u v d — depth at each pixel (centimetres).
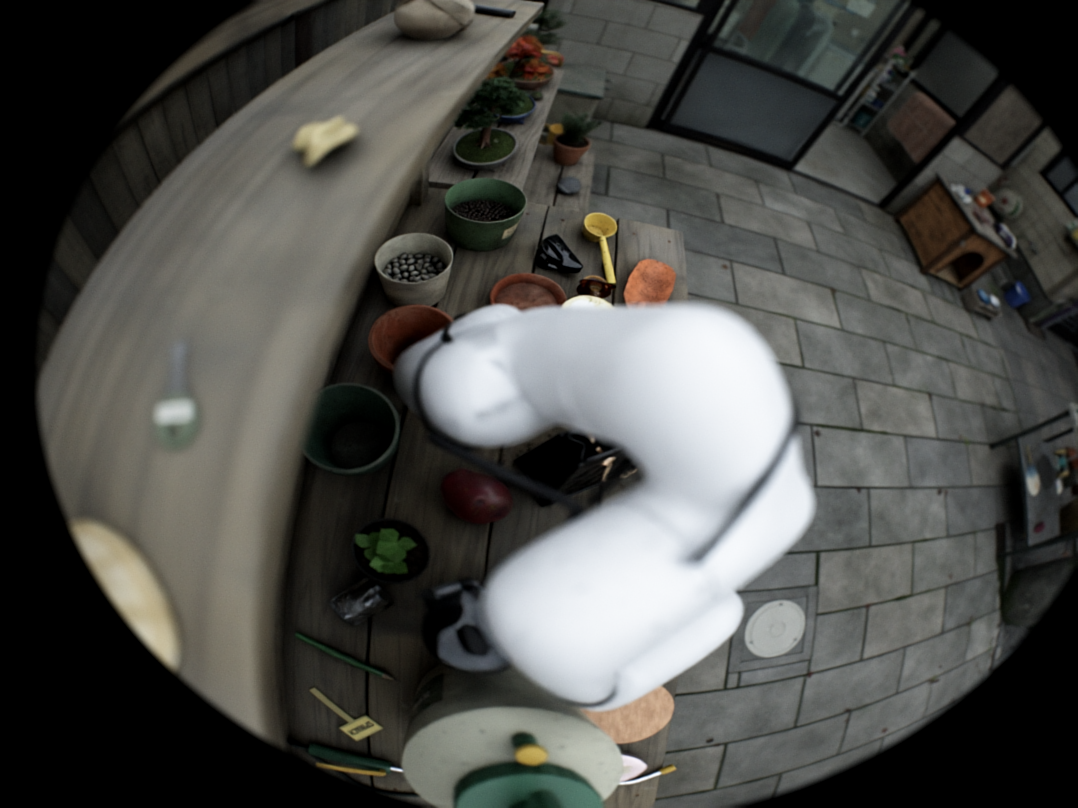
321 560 50.6
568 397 22.2
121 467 12.0
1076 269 235.1
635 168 239.7
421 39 32.3
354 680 42.9
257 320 16.7
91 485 11.0
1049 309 275.5
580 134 149.5
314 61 28.1
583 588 17.0
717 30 187.4
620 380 18.8
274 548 13.8
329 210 20.2
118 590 8.3
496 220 79.3
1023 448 186.3
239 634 10.7
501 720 26.2
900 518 171.2
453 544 56.4
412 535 49.7
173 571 11.0
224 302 16.6
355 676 43.3
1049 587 129.4
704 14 176.9
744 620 137.1
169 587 10.6
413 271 69.2
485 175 95.7
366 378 64.5
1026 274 299.0
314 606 47.1
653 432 18.7
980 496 190.1
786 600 143.8
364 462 58.3
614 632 16.3
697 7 173.2
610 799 38.4
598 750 25.5
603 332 21.0
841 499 169.2
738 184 257.3
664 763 101.9
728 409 17.9
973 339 255.2
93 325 14.0
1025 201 287.9
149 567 10.4
